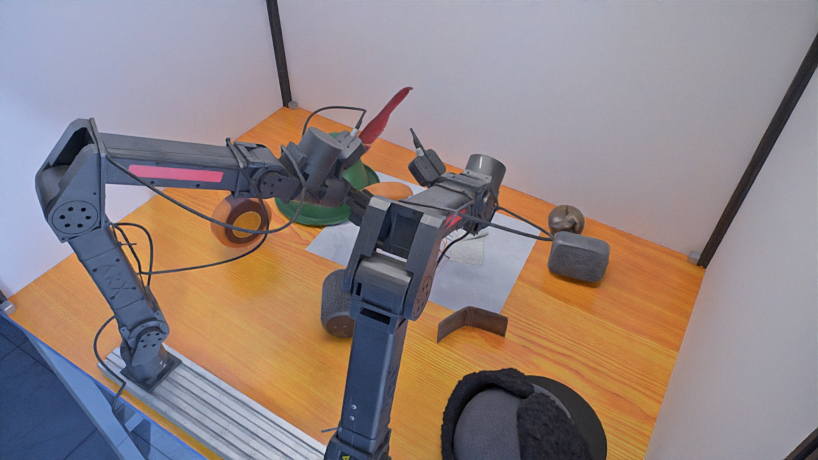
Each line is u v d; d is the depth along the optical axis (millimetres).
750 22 903
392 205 637
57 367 1206
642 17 983
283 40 1473
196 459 1615
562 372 1014
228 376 997
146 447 1638
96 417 1358
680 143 1081
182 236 1236
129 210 1280
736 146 1030
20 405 1723
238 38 1366
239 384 987
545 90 1164
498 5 1108
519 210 1312
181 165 750
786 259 540
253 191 838
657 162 1129
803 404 343
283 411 953
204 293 1127
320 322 1082
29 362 1828
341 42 1374
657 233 1227
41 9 966
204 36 1278
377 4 1254
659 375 1012
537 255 1213
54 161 701
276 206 1309
